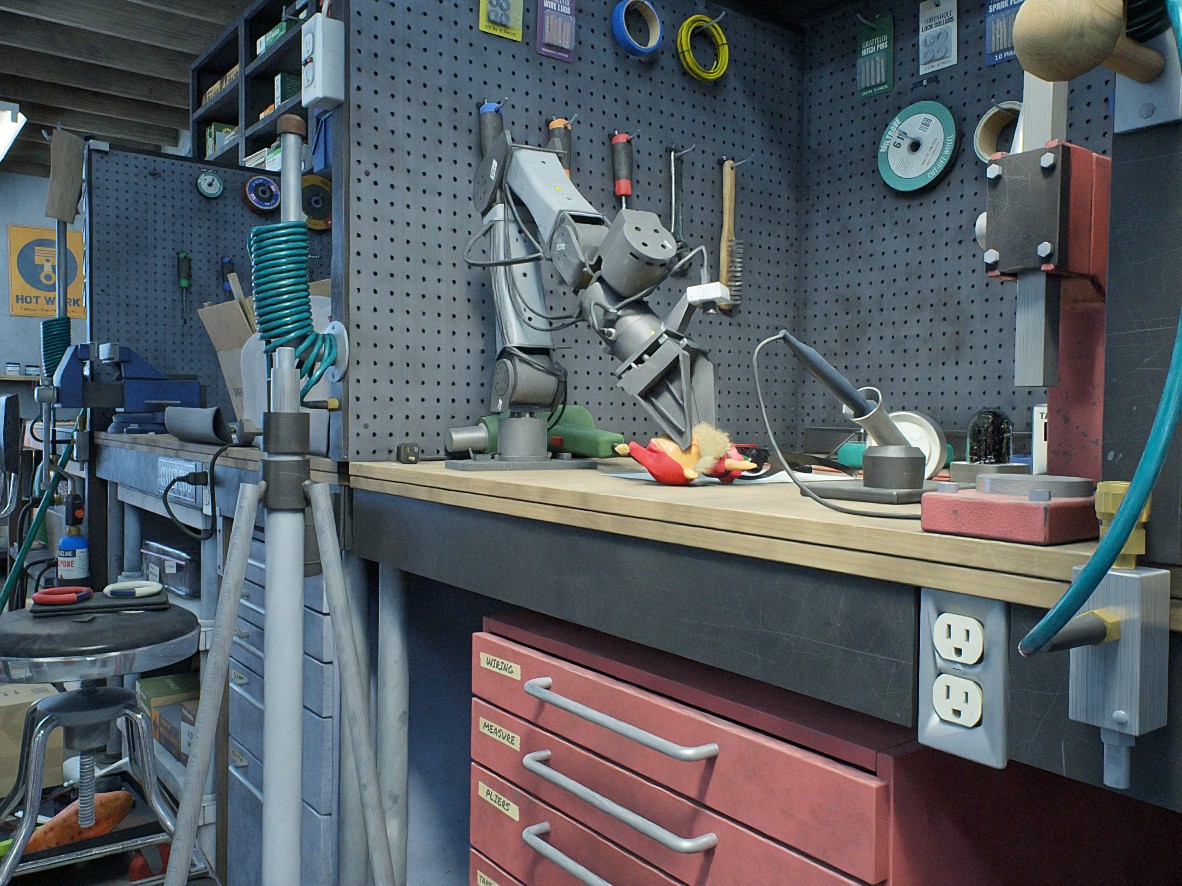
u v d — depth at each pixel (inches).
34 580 177.03
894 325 68.44
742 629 29.98
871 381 70.01
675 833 33.12
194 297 116.61
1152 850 36.60
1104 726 19.43
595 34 62.75
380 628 53.01
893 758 26.91
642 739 32.32
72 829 75.69
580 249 41.91
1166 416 15.33
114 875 84.01
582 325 62.84
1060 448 26.41
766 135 72.55
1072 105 58.50
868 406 35.08
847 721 29.94
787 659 28.54
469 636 64.16
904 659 25.36
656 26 64.36
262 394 68.43
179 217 115.34
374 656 60.13
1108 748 19.80
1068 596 15.80
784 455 41.74
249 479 67.79
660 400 38.62
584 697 37.23
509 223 49.23
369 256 53.87
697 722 32.20
